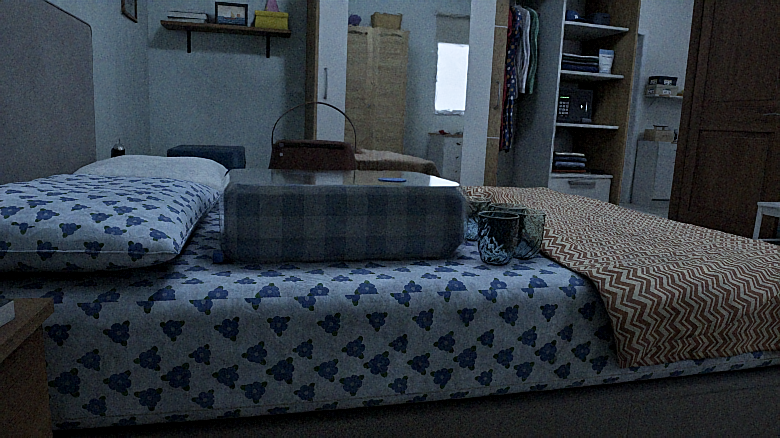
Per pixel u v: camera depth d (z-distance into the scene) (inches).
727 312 38.36
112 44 97.40
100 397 30.74
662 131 246.53
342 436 35.59
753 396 44.58
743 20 150.15
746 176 149.60
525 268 40.19
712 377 43.99
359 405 35.39
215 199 51.57
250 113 137.70
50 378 29.86
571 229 55.10
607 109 144.13
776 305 42.02
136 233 31.00
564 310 37.49
